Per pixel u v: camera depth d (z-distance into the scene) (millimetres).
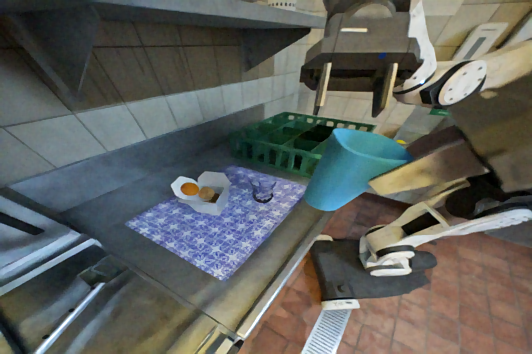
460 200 541
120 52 508
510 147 82
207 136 893
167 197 645
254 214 583
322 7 998
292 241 507
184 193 504
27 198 520
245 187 690
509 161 82
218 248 487
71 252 488
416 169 131
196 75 709
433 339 996
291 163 724
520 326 1043
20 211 438
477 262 1345
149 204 617
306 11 988
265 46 757
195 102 766
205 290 406
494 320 1066
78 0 228
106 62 498
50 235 513
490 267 1317
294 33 682
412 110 1159
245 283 419
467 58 853
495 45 838
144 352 397
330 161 161
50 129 483
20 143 456
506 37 809
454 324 1050
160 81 623
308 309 1103
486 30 774
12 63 389
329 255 1184
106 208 601
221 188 568
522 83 107
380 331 1022
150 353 396
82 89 490
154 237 513
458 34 862
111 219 565
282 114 1010
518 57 336
